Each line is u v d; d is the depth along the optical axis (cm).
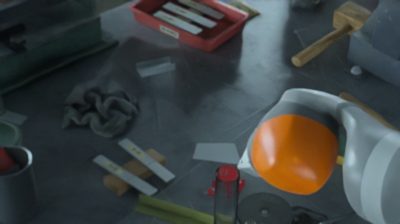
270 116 108.4
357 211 98.6
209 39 187.8
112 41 179.1
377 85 183.2
